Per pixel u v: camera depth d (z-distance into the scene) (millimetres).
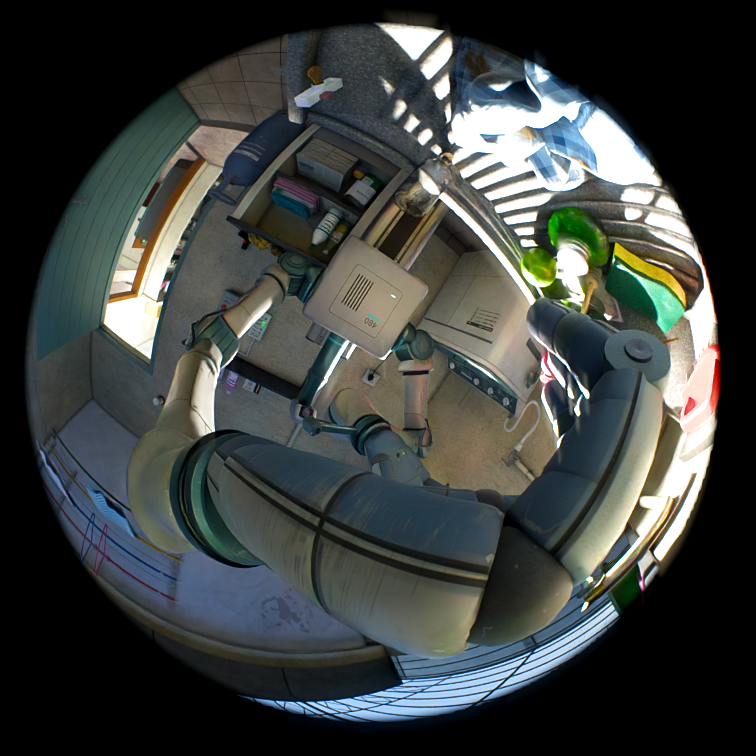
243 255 1129
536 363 931
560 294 257
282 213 1090
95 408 911
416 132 137
